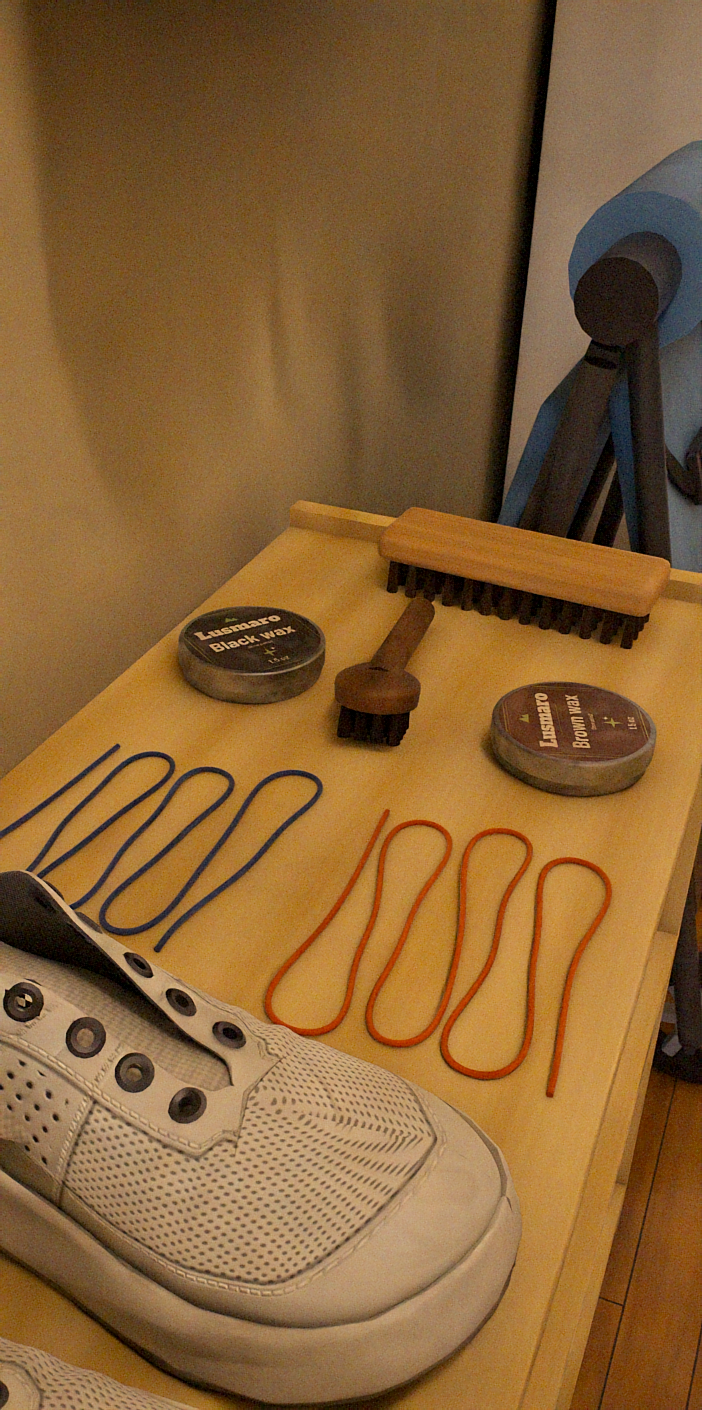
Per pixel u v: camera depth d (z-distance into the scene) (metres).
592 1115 0.432
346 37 0.837
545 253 1.321
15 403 0.585
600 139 1.254
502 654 0.704
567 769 0.579
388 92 0.925
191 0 0.651
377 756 0.611
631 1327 0.967
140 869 0.527
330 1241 0.331
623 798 0.590
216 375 0.766
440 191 1.081
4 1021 0.351
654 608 0.759
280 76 0.761
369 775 0.597
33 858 0.535
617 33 1.207
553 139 1.270
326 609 0.742
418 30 0.954
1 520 0.594
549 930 0.510
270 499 0.882
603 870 0.544
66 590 0.659
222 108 0.705
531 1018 0.465
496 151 1.208
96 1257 0.352
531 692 0.630
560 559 0.720
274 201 0.790
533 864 0.545
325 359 0.922
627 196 0.850
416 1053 0.451
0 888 0.393
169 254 0.685
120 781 0.585
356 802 0.578
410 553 0.741
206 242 0.720
